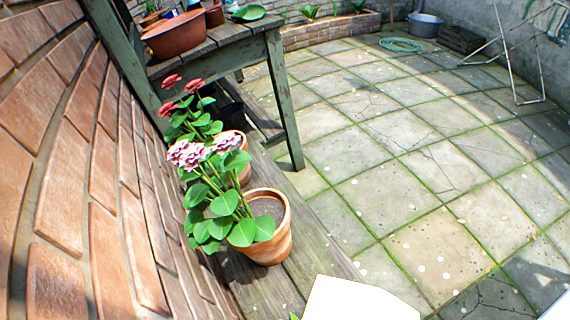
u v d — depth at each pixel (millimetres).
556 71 1552
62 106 136
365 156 1369
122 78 398
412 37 1983
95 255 170
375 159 1366
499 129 1545
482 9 1530
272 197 588
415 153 1400
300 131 1413
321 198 1274
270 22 528
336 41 1868
